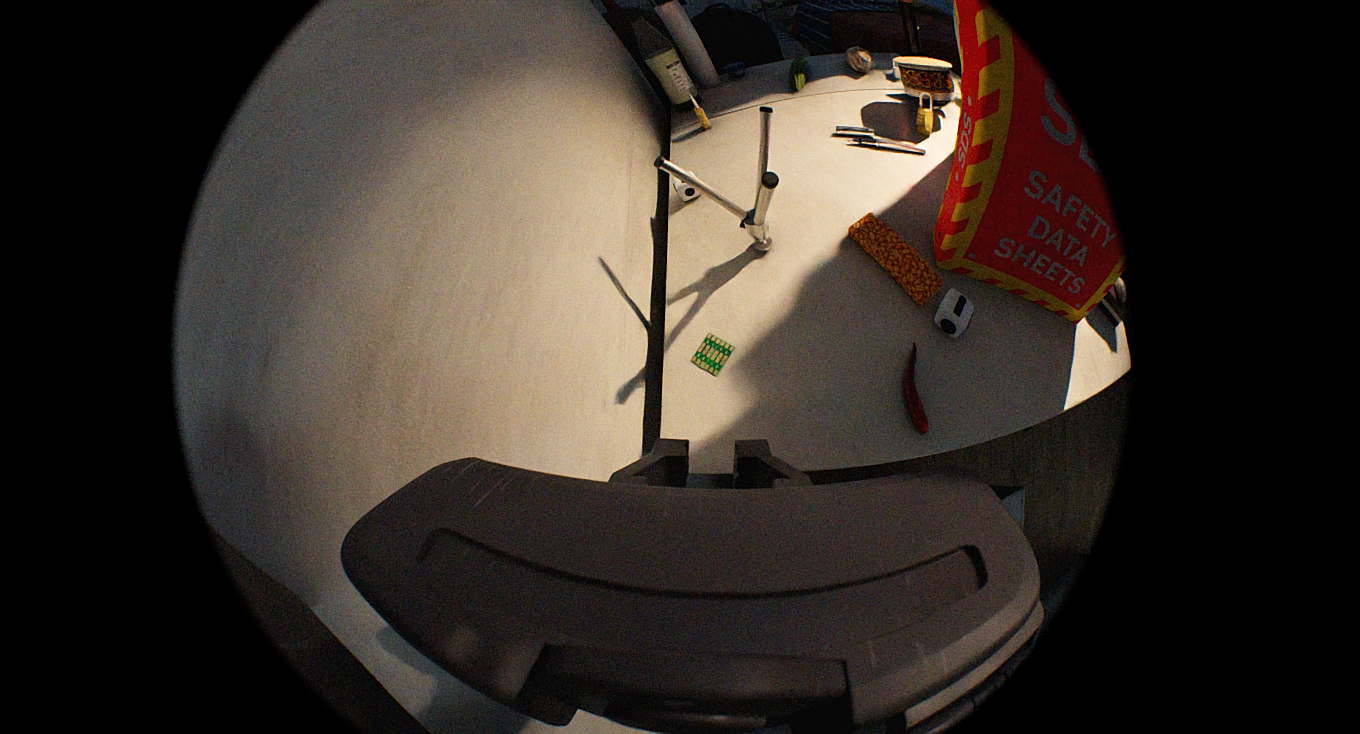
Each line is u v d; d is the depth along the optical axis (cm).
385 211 11.6
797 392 26.0
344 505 7.8
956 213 14.9
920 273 21.4
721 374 30.4
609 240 33.8
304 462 6.4
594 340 29.3
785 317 29.0
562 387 24.5
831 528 5.7
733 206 27.6
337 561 6.1
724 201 27.2
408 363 13.1
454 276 16.3
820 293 27.9
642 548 6.0
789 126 37.7
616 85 40.5
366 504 9.1
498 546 5.8
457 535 6.0
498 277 19.7
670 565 5.5
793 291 29.4
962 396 17.3
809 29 107.6
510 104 20.0
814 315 27.5
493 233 19.3
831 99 35.5
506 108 19.7
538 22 21.7
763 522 6.5
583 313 28.2
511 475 8.8
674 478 11.9
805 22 107.2
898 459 19.2
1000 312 16.1
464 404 16.2
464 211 16.9
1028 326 13.4
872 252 25.2
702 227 38.4
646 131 49.7
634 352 35.9
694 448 29.0
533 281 22.8
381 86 8.5
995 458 47.0
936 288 20.2
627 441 32.0
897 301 23.3
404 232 12.9
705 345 32.2
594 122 33.1
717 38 56.6
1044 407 10.3
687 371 32.3
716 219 37.7
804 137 35.5
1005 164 7.1
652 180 48.4
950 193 15.6
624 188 38.7
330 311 8.9
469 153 16.8
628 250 37.6
